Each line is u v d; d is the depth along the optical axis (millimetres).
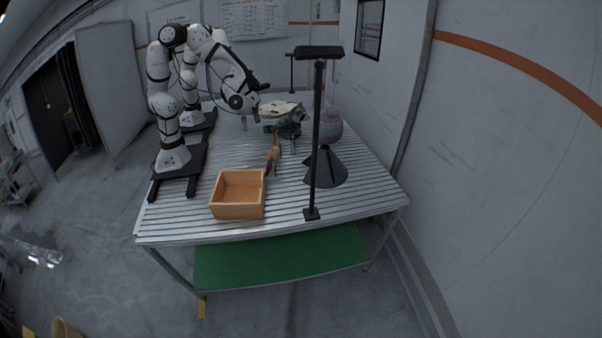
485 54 538
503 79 493
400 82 1080
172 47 673
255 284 1076
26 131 1773
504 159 560
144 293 1064
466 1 510
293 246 1297
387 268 1388
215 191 776
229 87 847
